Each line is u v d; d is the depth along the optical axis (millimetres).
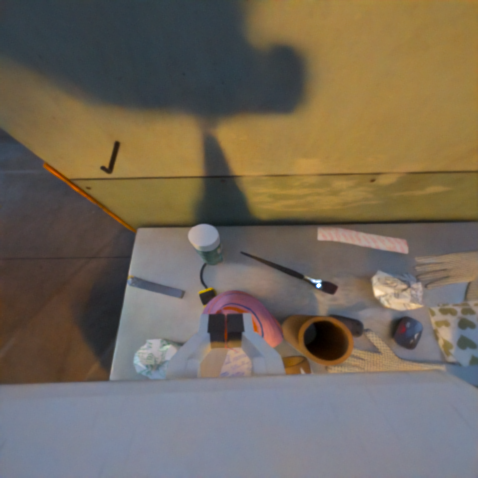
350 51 230
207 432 74
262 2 192
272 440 72
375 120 315
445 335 535
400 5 196
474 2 194
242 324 128
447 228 658
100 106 288
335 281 600
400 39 220
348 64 242
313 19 204
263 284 599
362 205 573
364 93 275
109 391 85
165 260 631
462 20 206
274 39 219
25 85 260
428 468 67
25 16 199
